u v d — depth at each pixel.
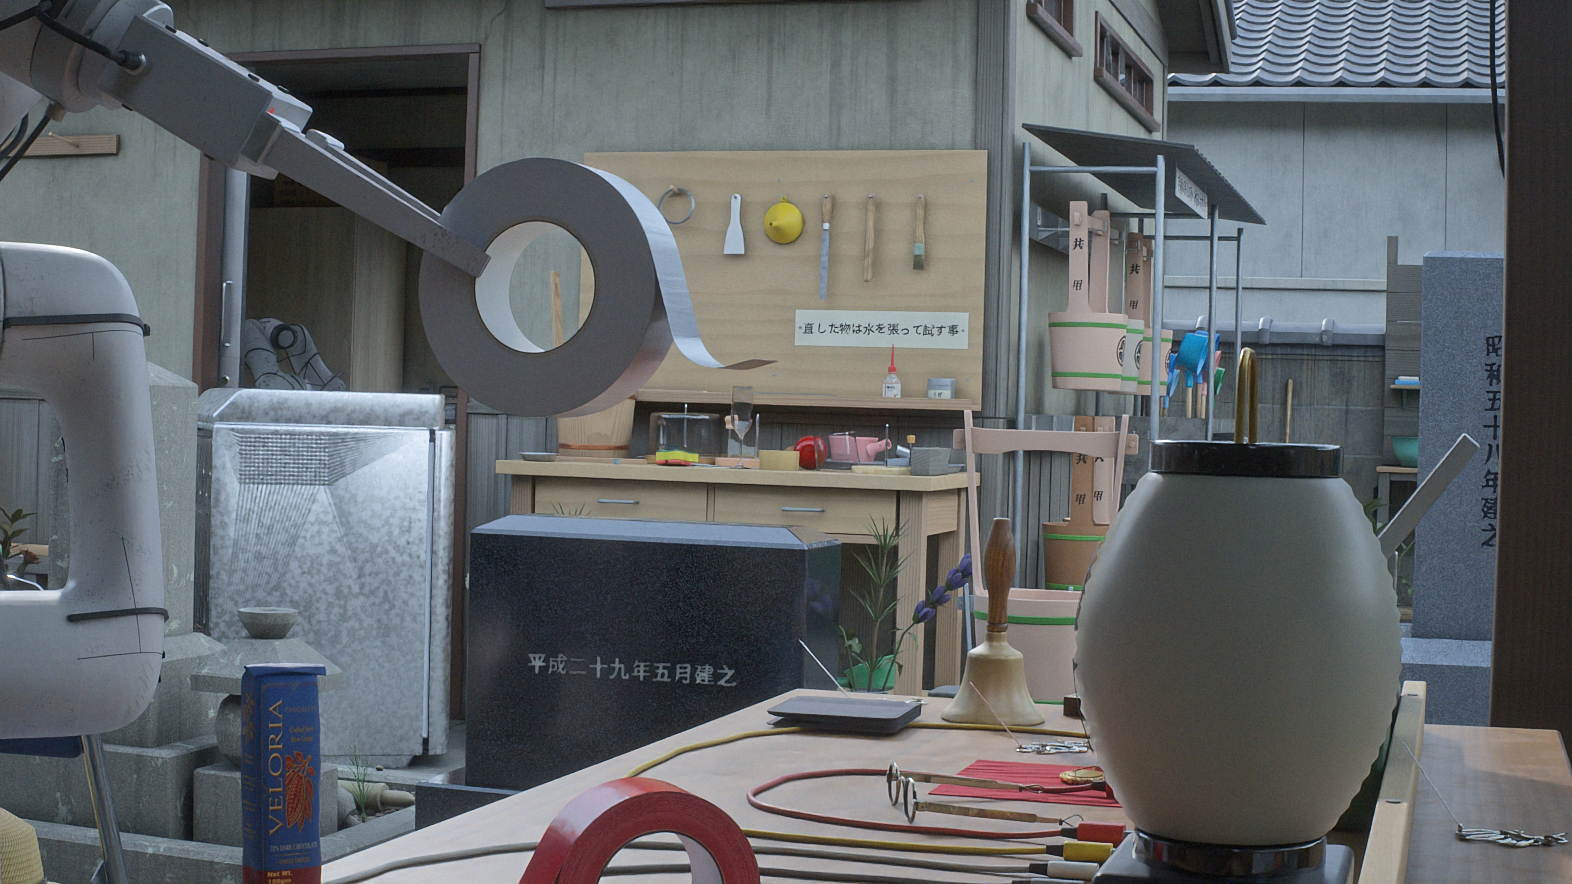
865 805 1.375
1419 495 1.475
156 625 1.208
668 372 6.526
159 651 1.212
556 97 6.680
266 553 5.670
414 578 5.806
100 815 1.947
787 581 3.670
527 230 1.025
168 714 4.116
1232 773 0.851
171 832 4.010
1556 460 1.946
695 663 3.717
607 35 6.633
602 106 6.636
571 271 6.661
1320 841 0.886
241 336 7.130
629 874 1.149
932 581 6.325
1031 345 6.714
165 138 7.093
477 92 6.748
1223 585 0.849
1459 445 1.467
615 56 6.625
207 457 5.813
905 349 6.314
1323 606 0.847
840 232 6.373
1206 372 8.044
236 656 4.034
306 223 10.043
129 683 1.191
